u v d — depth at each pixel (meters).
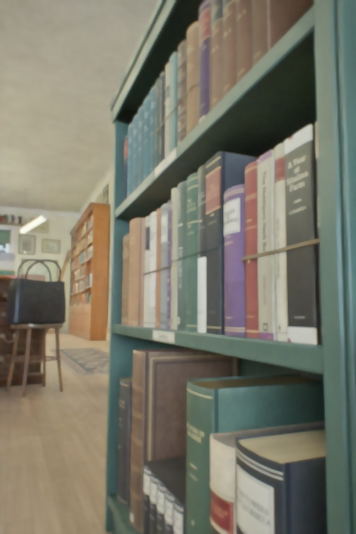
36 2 3.912
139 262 0.880
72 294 10.743
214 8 0.575
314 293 0.357
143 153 0.900
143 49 0.827
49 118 6.220
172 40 0.811
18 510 1.079
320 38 0.339
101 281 8.183
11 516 1.048
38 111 6.007
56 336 2.768
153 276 0.784
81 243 9.780
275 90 0.453
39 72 5.034
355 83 0.324
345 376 0.302
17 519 1.032
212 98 0.570
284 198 0.405
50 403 2.388
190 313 0.598
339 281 0.309
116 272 1.035
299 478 0.400
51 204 11.044
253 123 0.530
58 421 1.987
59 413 2.147
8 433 1.781
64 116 6.154
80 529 0.986
